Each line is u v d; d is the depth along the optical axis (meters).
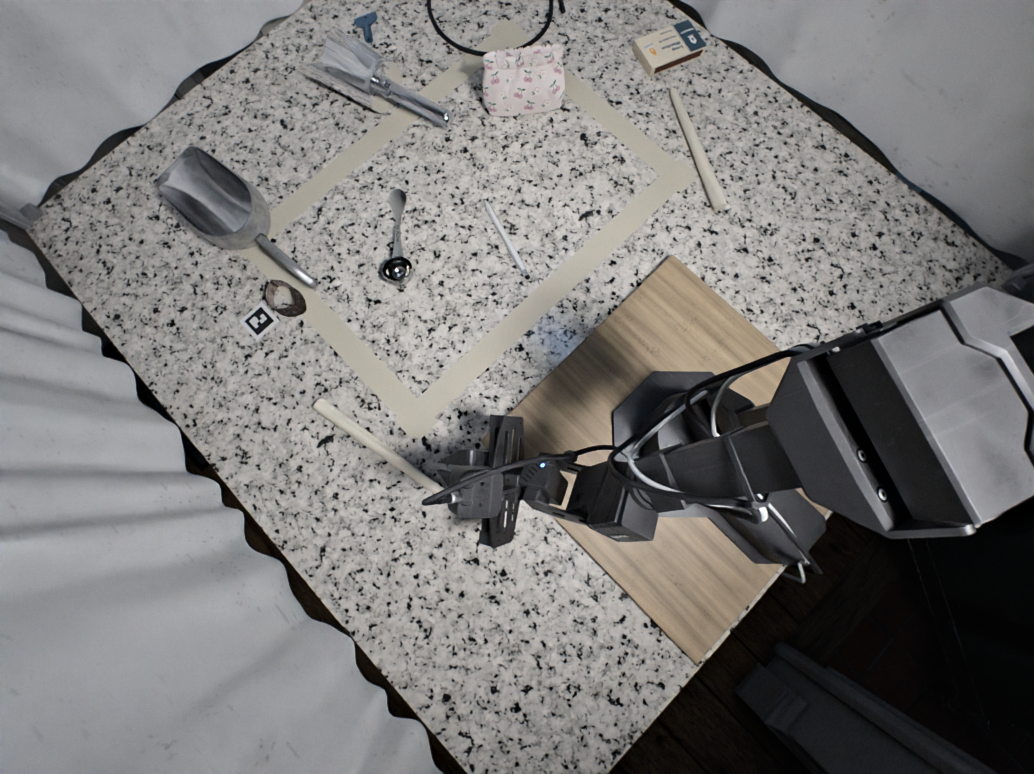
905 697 1.287
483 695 0.582
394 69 0.715
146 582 0.432
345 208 0.724
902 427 0.199
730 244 0.705
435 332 0.681
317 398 0.662
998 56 0.548
